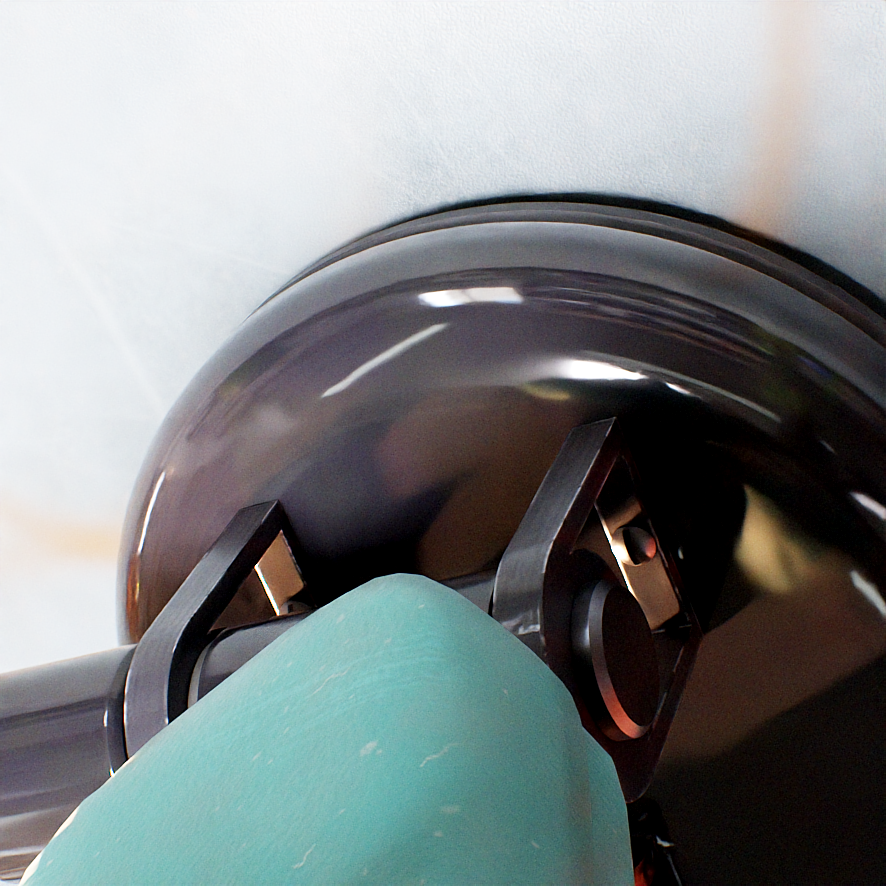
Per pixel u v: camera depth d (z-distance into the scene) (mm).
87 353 156
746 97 134
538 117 138
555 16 135
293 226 147
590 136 138
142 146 147
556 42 136
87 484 161
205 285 151
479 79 138
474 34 137
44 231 152
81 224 151
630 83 136
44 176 150
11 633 169
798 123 134
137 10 143
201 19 142
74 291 154
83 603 166
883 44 130
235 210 147
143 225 150
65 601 166
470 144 140
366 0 138
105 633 166
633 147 137
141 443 158
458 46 138
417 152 142
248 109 144
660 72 135
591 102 137
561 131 138
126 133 147
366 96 141
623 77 136
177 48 143
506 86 138
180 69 144
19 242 153
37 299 155
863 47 131
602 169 139
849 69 131
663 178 138
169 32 143
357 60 140
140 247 151
